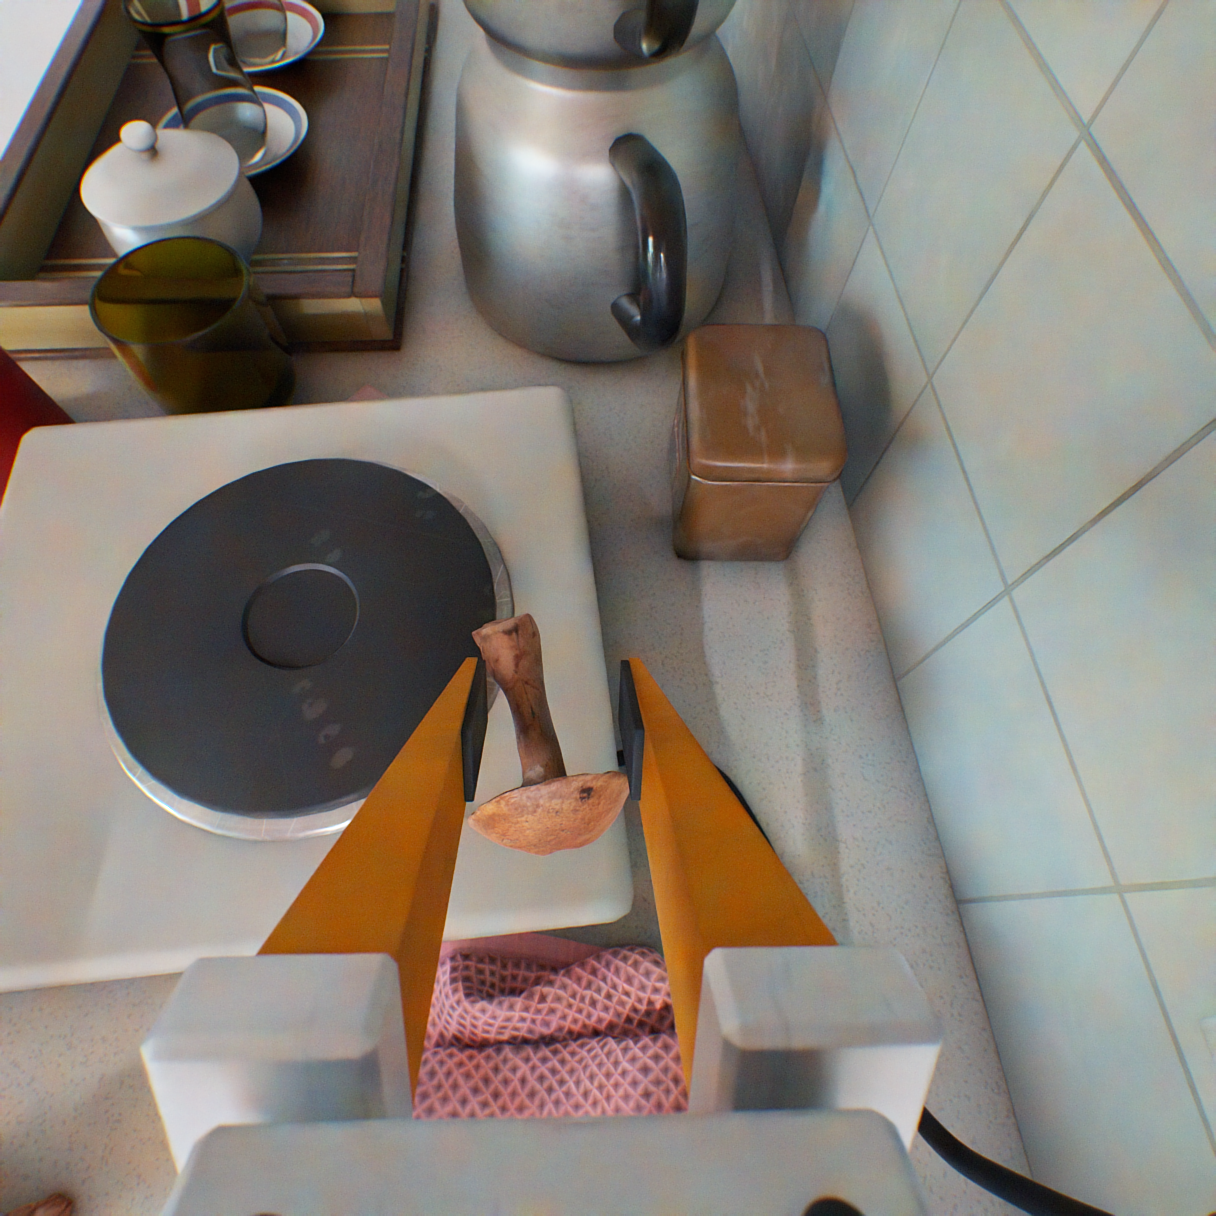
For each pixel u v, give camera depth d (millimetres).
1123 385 194
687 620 356
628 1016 265
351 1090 68
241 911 239
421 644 270
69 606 289
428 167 514
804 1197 56
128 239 396
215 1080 67
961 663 282
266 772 249
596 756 262
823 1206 54
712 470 293
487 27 305
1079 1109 230
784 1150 59
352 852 98
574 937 293
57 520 307
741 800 308
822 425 296
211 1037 67
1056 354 219
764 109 479
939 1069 273
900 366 316
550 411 333
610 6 278
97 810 254
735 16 531
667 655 348
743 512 324
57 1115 267
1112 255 195
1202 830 178
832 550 373
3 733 266
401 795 111
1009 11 231
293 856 247
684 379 323
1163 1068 195
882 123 319
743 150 521
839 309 378
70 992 285
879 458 342
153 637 271
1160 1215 200
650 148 307
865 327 348
